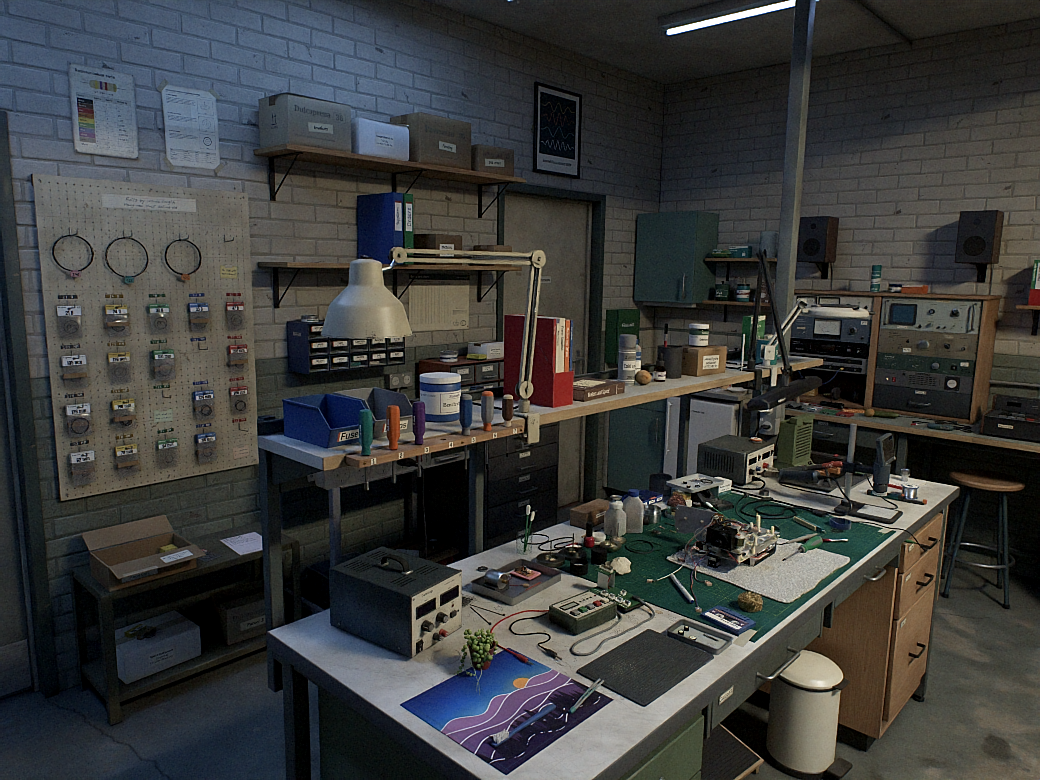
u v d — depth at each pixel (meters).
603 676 1.383
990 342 3.887
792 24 3.865
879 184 4.291
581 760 1.153
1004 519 3.603
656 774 1.310
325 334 1.389
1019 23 3.759
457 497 3.696
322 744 1.549
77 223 2.610
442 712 1.269
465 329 4.075
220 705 2.714
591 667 1.414
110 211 2.683
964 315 3.801
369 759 1.427
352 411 1.481
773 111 4.673
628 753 1.176
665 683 1.363
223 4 2.915
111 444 2.782
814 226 4.335
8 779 2.308
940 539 2.701
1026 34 3.745
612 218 4.926
